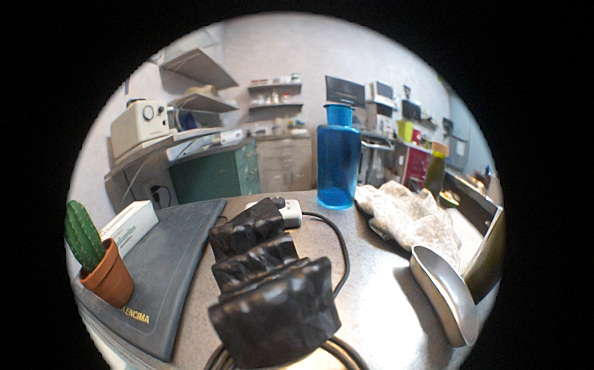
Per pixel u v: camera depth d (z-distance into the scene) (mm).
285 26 737
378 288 167
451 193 448
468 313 75
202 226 266
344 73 1299
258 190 1578
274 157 1694
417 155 1536
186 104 617
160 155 622
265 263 199
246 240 224
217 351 112
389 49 762
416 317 122
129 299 131
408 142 1517
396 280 171
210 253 232
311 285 127
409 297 146
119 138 243
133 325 103
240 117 1730
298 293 120
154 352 87
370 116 1518
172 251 214
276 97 1506
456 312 98
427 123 1558
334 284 181
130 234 217
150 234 257
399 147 1581
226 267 184
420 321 116
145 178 536
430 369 63
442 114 1308
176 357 101
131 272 172
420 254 174
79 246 59
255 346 100
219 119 1443
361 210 314
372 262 201
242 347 98
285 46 1028
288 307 114
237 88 1443
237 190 860
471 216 349
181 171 747
